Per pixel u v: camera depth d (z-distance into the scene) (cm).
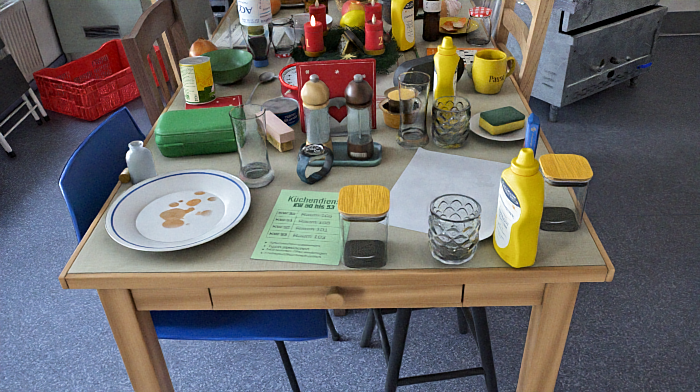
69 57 388.1
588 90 301.9
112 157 132.3
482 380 167.8
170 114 131.4
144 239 103.0
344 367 173.2
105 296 103.7
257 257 99.4
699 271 202.2
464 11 208.1
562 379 167.0
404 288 102.2
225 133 126.2
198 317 127.5
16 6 313.4
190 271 97.2
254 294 103.4
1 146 293.8
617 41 290.8
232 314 128.1
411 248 100.4
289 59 174.0
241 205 109.1
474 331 157.8
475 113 141.6
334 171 121.7
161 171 123.8
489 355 147.9
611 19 288.8
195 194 115.3
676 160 263.1
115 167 133.1
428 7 177.6
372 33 154.8
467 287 102.5
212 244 102.9
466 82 156.9
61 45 380.2
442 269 95.7
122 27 373.3
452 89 132.2
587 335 180.3
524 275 95.2
